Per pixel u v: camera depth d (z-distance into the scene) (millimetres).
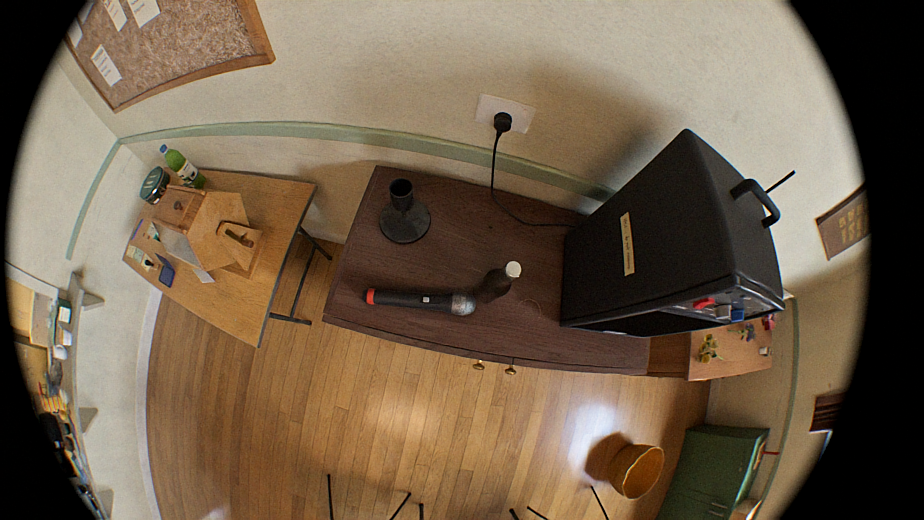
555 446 1143
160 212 451
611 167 497
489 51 336
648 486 812
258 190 809
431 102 470
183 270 677
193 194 468
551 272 600
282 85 450
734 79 155
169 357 1095
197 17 207
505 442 1155
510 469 1092
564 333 550
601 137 432
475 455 1123
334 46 357
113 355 680
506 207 654
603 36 242
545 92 383
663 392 1247
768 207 149
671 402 1214
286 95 482
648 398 1237
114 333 726
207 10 202
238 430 1026
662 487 930
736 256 152
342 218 1155
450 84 419
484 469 1092
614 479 928
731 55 125
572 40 271
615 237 399
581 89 350
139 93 349
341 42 348
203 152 751
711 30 119
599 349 538
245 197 797
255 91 463
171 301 1239
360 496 981
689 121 292
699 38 147
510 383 1278
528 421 1201
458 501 1008
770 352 475
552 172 559
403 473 1063
